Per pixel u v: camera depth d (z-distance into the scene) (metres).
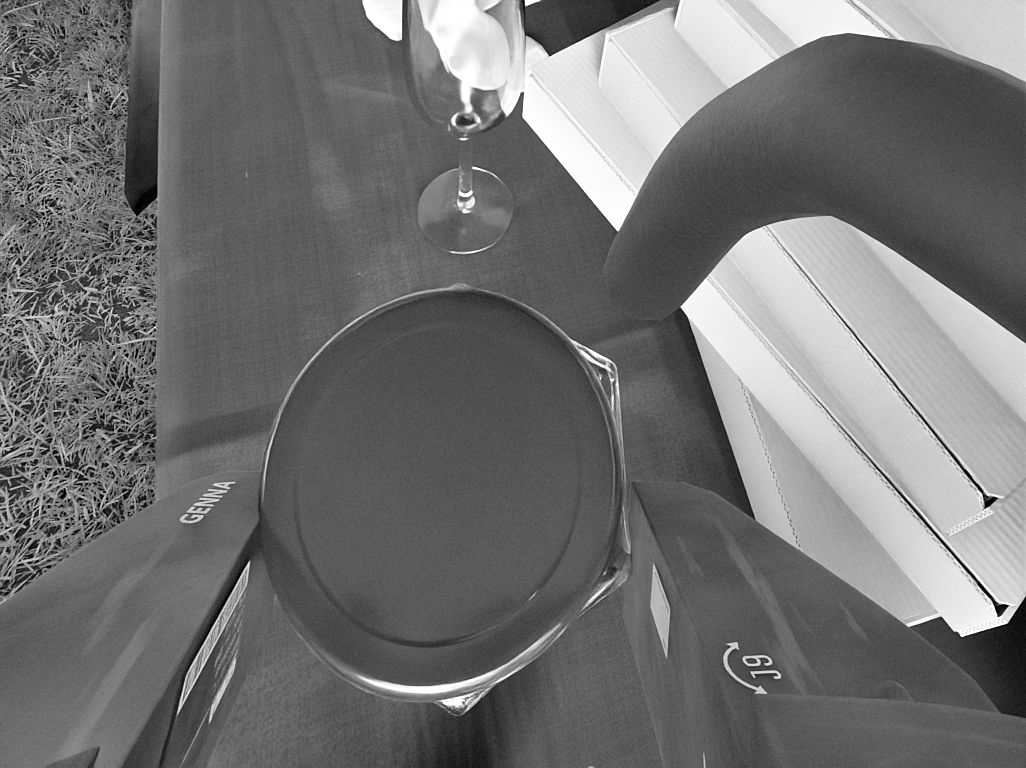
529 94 0.488
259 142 0.534
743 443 0.416
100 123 1.377
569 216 0.518
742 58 0.405
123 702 0.094
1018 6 0.302
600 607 0.378
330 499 0.133
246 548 0.124
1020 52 0.306
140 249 1.244
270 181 0.516
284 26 0.603
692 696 0.108
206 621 0.106
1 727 0.094
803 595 0.120
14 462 1.033
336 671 0.122
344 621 0.124
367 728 0.343
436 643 0.123
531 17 0.633
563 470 0.135
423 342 0.145
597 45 0.495
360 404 0.140
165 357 0.441
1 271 1.196
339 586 0.127
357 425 0.139
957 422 0.318
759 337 0.384
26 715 0.094
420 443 0.137
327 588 0.127
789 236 0.369
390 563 0.128
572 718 0.350
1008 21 0.307
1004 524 0.334
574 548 0.129
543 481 0.134
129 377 1.105
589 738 0.347
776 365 0.378
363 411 0.140
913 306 0.351
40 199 1.270
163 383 0.433
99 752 0.089
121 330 1.156
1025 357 0.310
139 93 1.045
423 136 0.549
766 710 0.086
